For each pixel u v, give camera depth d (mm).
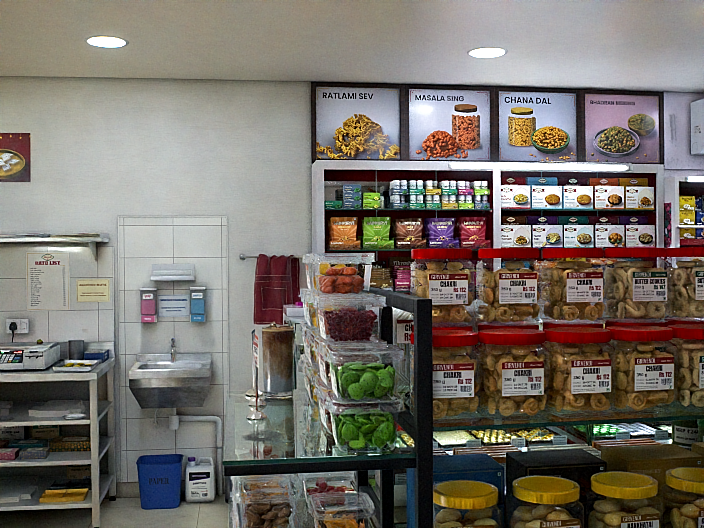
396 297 1400
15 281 4855
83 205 4915
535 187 5050
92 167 4921
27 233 4868
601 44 4244
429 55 4474
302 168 5107
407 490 1534
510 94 5288
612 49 4346
